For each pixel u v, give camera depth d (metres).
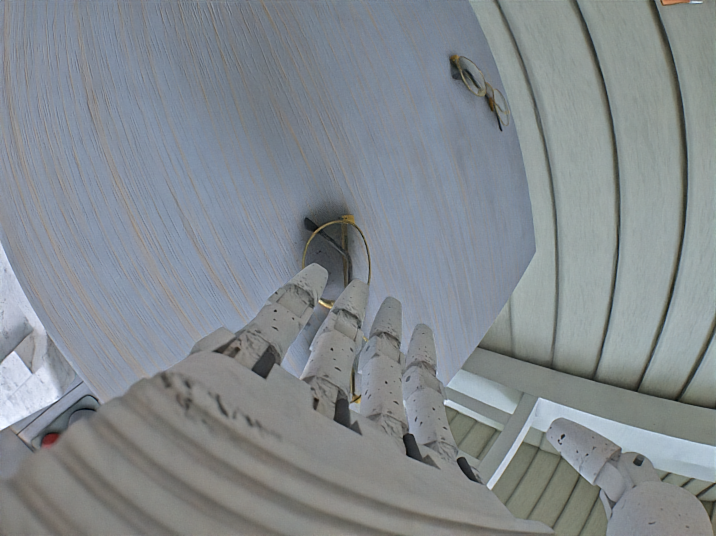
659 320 0.280
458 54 0.239
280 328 0.070
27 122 0.056
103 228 0.092
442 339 0.254
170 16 0.087
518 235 0.356
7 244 0.059
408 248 0.210
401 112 0.192
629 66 0.168
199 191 0.118
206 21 0.100
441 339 0.253
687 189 0.176
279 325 0.071
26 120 0.055
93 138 0.082
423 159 0.212
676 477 0.284
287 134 0.142
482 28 0.294
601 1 0.138
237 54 0.116
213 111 0.116
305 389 0.053
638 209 0.256
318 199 0.159
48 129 0.065
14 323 0.314
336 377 0.066
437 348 0.251
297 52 0.136
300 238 0.155
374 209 0.185
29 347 0.319
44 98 0.059
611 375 0.394
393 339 0.108
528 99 0.320
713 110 0.093
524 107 0.332
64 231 0.079
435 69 0.215
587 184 0.313
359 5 0.156
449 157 0.234
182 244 0.117
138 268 0.104
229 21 0.108
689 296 0.215
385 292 0.200
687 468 0.201
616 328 0.356
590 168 0.298
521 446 0.883
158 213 0.108
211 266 0.126
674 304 0.242
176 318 0.117
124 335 0.101
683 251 0.208
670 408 0.253
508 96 0.339
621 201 0.273
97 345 0.092
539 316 0.507
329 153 0.160
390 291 0.203
